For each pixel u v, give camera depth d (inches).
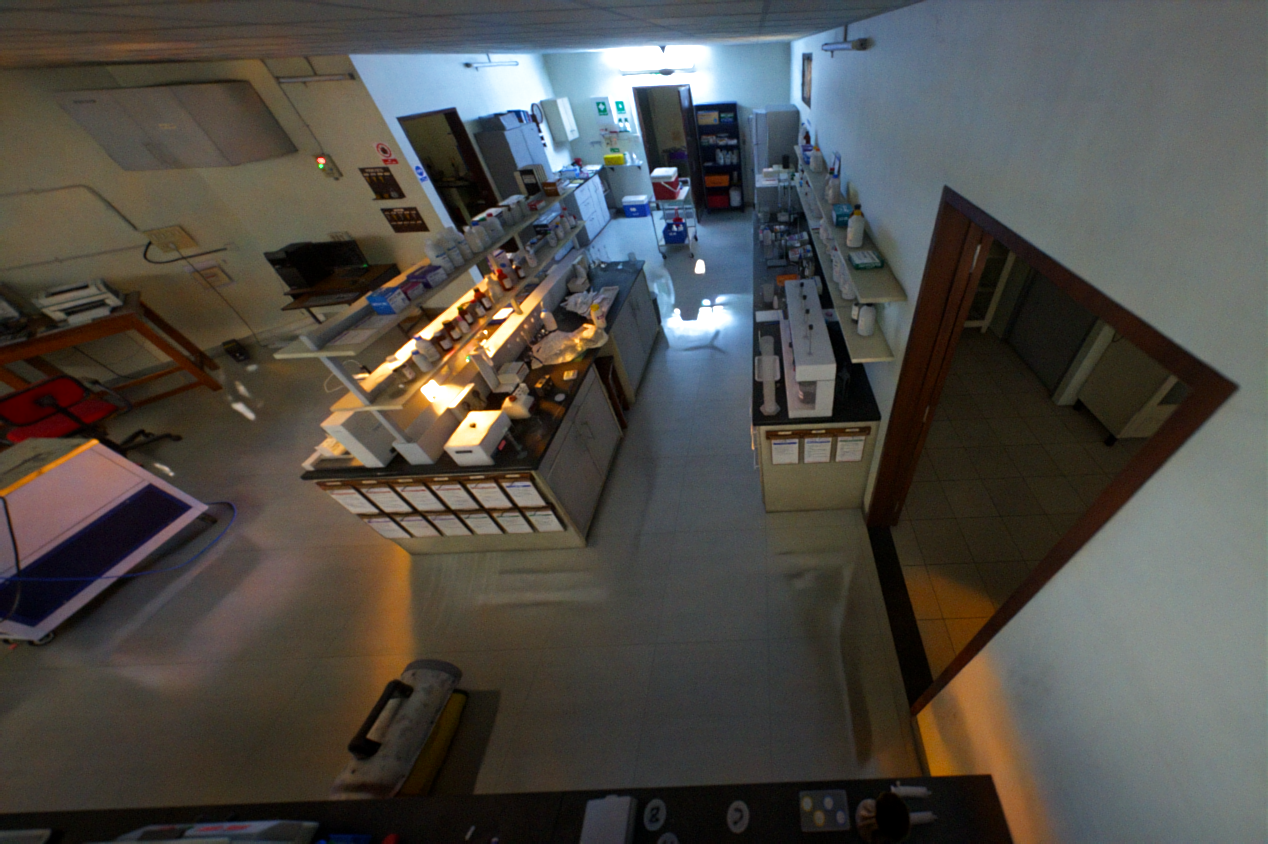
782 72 264.84
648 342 161.46
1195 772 22.76
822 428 85.18
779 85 269.34
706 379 151.13
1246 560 19.83
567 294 136.11
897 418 75.95
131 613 92.21
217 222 163.27
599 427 111.73
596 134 285.03
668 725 73.26
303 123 145.26
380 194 161.70
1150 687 25.31
